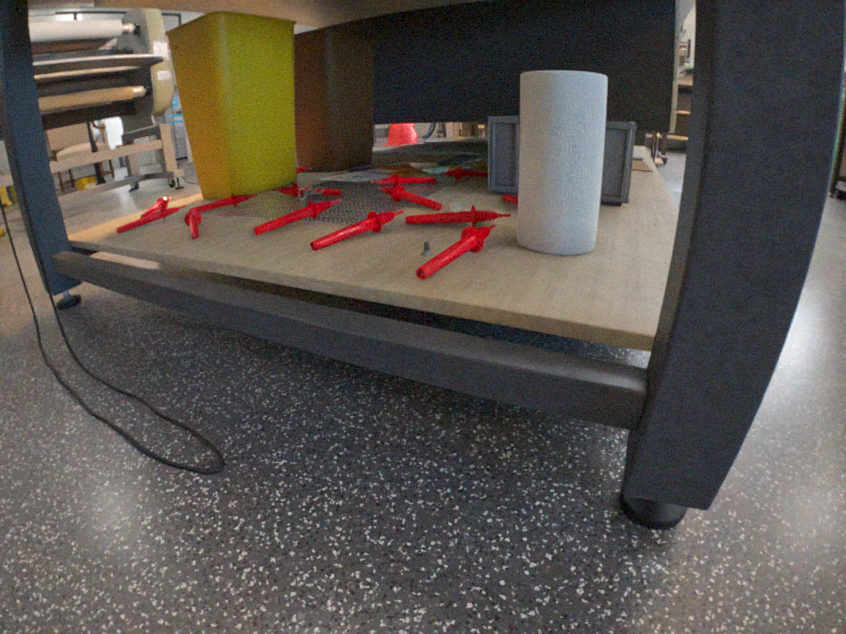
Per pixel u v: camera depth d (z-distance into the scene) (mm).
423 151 1777
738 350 236
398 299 449
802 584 246
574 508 366
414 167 1354
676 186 2010
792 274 203
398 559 329
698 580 277
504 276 474
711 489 282
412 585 306
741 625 232
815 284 814
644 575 292
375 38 1377
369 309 774
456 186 1015
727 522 323
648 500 347
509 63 1332
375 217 638
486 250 559
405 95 1546
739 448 260
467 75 1413
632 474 310
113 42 3644
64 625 234
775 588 251
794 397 468
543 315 385
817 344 580
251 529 353
